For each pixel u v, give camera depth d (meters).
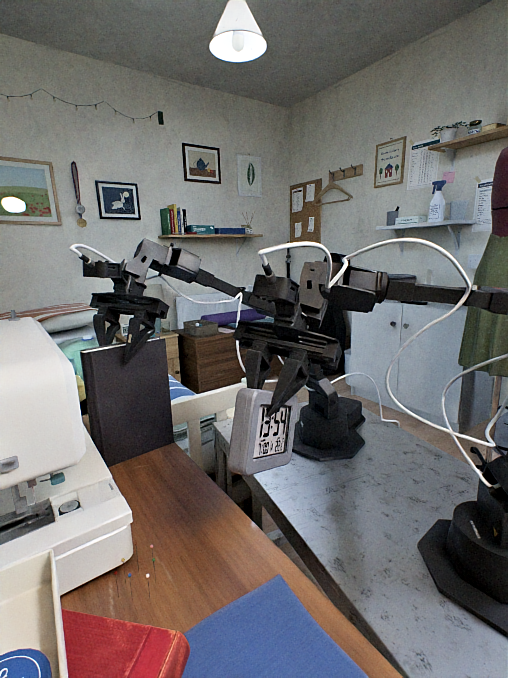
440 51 2.339
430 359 2.247
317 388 0.951
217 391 1.157
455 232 2.417
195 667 0.354
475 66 2.199
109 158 2.684
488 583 0.551
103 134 2.637
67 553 0.419
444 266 2.507
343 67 2.747
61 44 2.362
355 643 0.372
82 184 2.615
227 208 3.292
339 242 3.211
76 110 2.523
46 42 2.341
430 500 0.766
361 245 3.028
